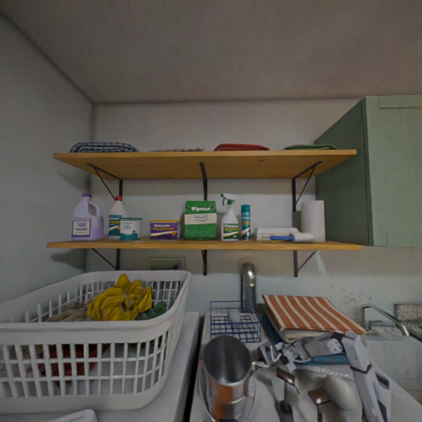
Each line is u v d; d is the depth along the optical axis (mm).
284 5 528
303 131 908
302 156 610
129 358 341
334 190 738
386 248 855
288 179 895
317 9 538
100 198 925
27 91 627
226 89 853
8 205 572
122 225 678
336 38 620
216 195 903
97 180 932
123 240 677
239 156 612
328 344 312
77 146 680
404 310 812
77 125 850
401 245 548
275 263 870
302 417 347
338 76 777
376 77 781
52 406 348
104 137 947
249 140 916
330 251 864
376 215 556
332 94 882
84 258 897
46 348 333
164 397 386
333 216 744
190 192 909
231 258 879
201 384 418
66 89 788
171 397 386
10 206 577
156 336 351
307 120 911
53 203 728
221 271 877
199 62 713
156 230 724
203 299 871
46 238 698
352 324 502
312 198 884
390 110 585
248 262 869
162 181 919
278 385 417
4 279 561
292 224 879
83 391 396
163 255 893
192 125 933
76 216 683
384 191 568
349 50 662
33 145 648
